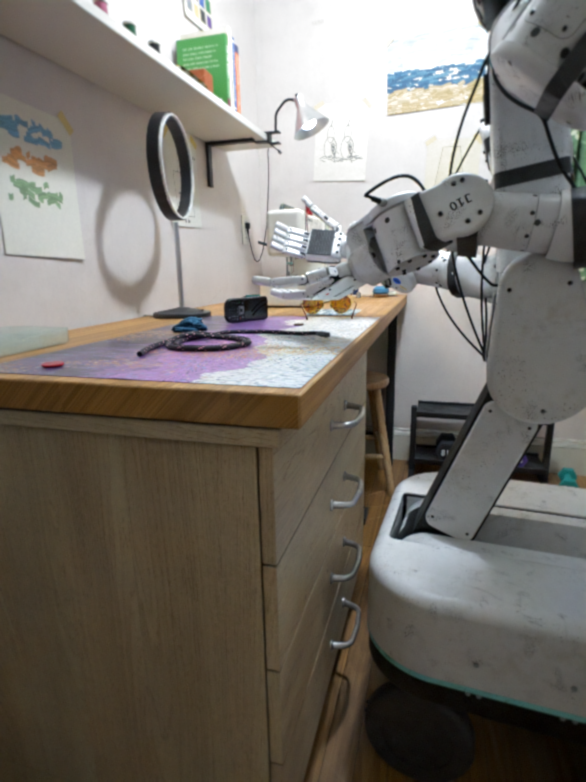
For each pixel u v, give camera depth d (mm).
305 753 766
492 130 722
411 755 837
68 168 1040
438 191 647
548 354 730
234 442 521
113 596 644
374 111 1935
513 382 757
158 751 696
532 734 928
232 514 559
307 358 656
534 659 699
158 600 624
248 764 652
